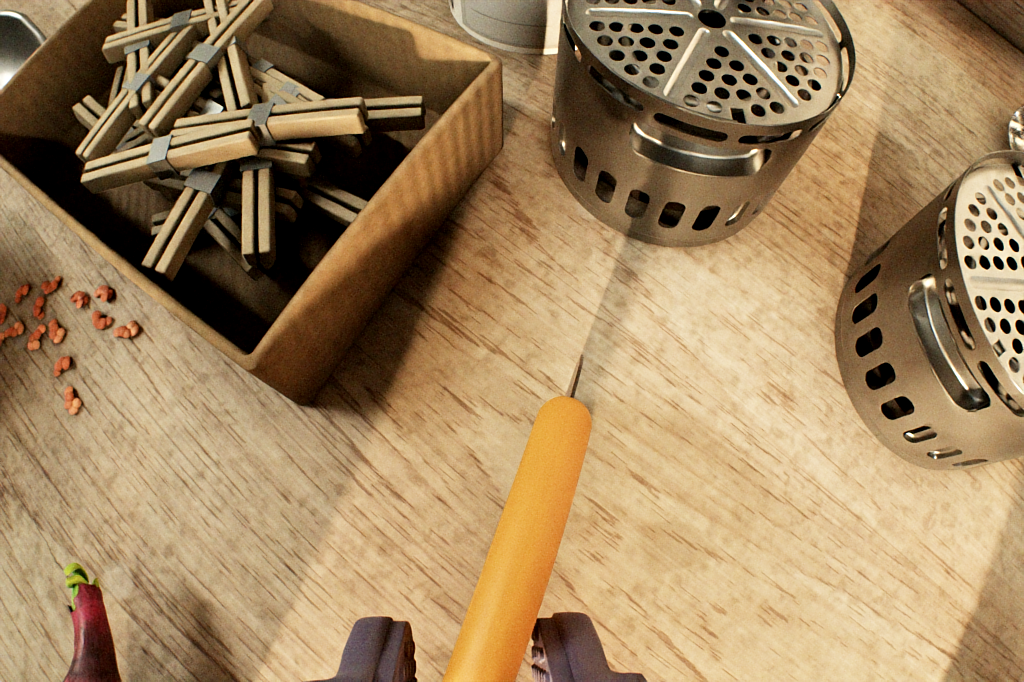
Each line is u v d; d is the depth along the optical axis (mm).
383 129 197
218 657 174
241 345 203
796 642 176
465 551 187
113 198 223
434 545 187
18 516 186
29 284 215
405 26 191
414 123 195
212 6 198
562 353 207
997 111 249
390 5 259
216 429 198
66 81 217
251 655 175
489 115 200
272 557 185
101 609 149
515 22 230
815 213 225
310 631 178
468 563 186
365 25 202
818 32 166
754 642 177
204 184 181
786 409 201
